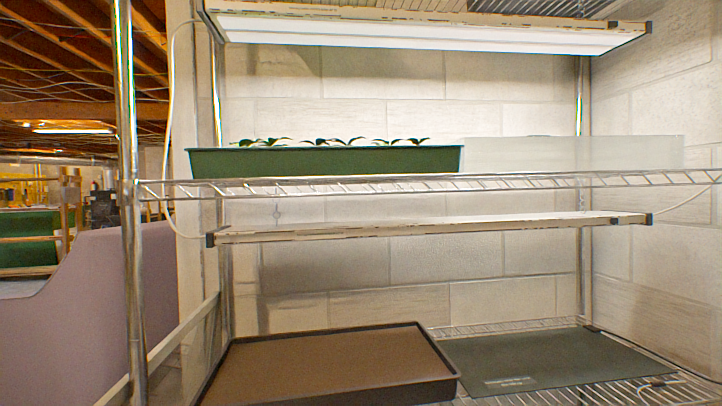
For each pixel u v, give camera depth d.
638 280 0.936
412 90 0.991
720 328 0.745
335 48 0.954
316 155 0.576
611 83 1.001
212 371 0.670
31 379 1.236
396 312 1.001
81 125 5.982
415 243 1.006
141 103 4.341
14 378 1.248
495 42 0.780
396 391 0.615
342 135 0.964
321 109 0.953
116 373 1.321
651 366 0.737
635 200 0.937
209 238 0.621
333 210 0.966
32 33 2.793
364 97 0.970
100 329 1.274
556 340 0.873
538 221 0.722
